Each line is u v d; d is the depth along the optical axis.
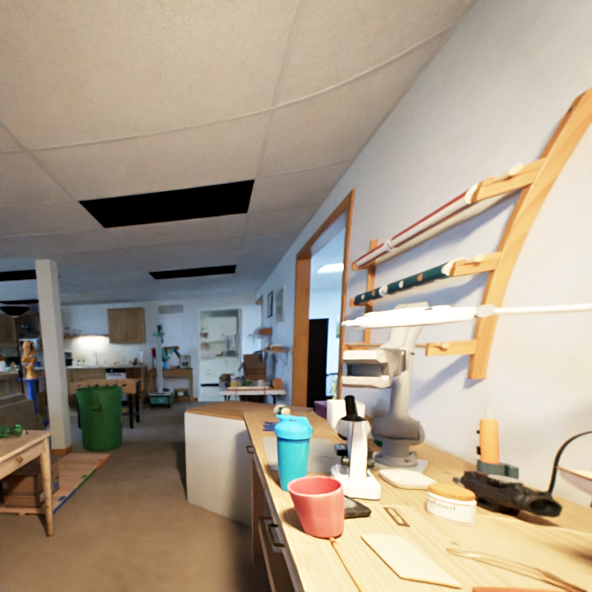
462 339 1.207
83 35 1.311
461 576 0.638
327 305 7.313
